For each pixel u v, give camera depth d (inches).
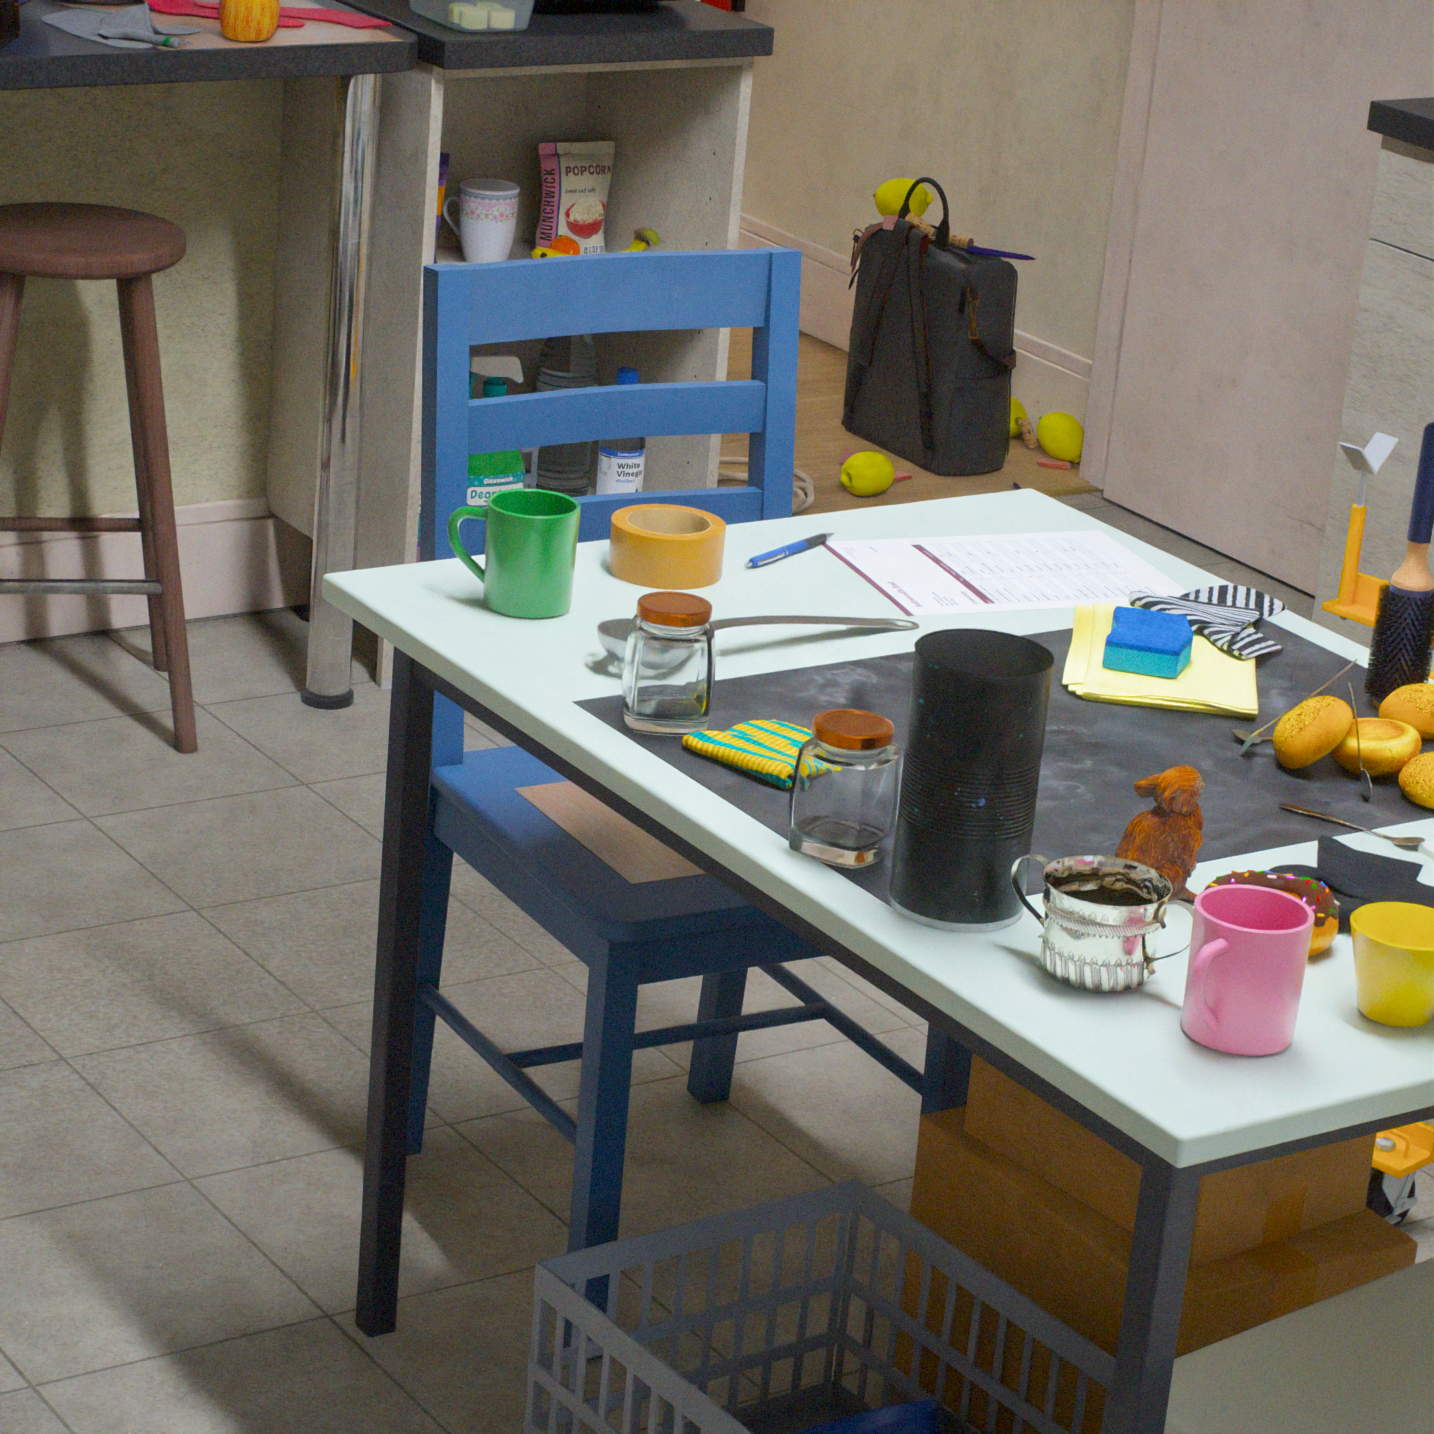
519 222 219.35
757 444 154.18
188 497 214.59
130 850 185.07
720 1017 162.71
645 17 203.51
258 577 218.06
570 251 213.94
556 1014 171.61
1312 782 123.27
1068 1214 133.88
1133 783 121.90
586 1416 129.62
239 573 217.27
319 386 209.91
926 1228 135.41
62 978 170.99
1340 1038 105.07
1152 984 107.45
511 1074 147.27
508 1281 148.63
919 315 252.90
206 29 190.69
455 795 148.10
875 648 132.13
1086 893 108.60
